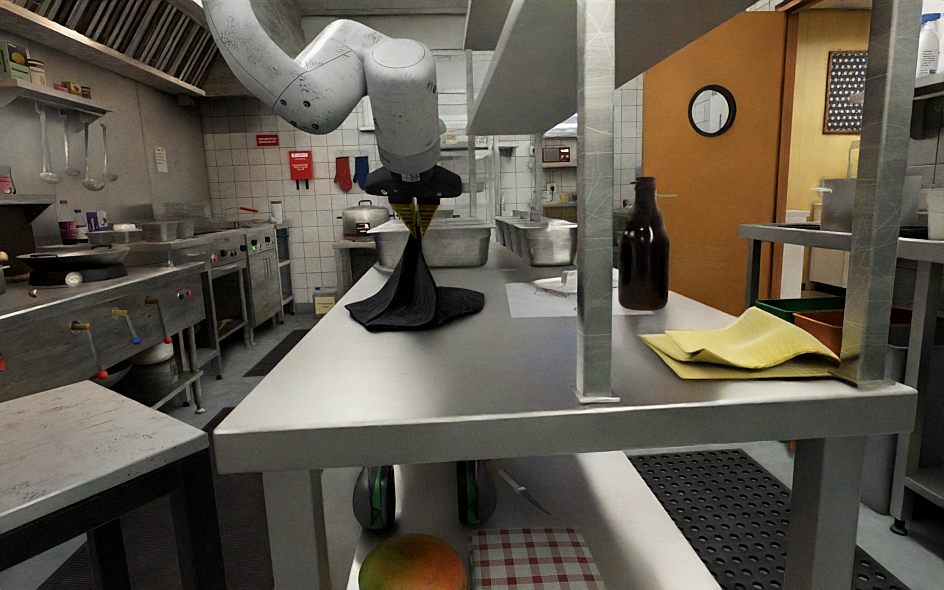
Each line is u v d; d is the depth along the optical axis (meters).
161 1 3.550
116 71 3.470
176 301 2.413
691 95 3.055
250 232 3.942
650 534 0.845
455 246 1.298
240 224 4.577
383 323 0.711
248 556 1.594
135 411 0.579
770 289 3.326
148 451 0.483
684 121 3.078
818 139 5.132
